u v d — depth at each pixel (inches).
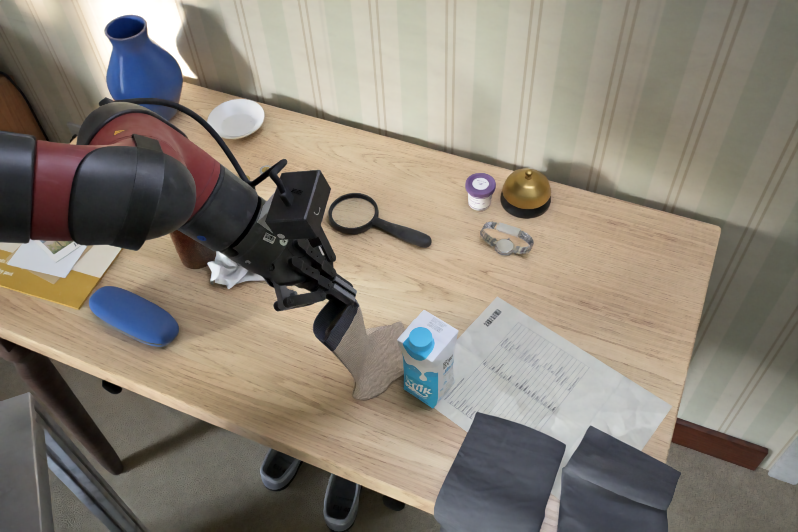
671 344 44.52
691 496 68.90
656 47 43.04
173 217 25.81
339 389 43.63
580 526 38.01
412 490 39.85
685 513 68.00
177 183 25.58
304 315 46.84
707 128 45.63
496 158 54.55
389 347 44.71
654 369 43.57
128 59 53.48
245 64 57.87
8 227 23.21
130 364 45.23
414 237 49.37
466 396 43.01
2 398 77.98
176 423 75.45
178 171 25.76
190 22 56.88
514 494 39.32
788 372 58.94
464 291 47.44
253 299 47.74
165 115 57.27
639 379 43.22
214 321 46.85
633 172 50.43
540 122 50.46
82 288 48.62
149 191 24.77
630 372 43.52
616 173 51.08
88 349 45.99
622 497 39.07
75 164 23.71
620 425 41.56
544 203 50.36
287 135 56.73
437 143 55.83
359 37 51.32
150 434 74.84
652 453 40.53
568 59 45.97
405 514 68.99
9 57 70.05
